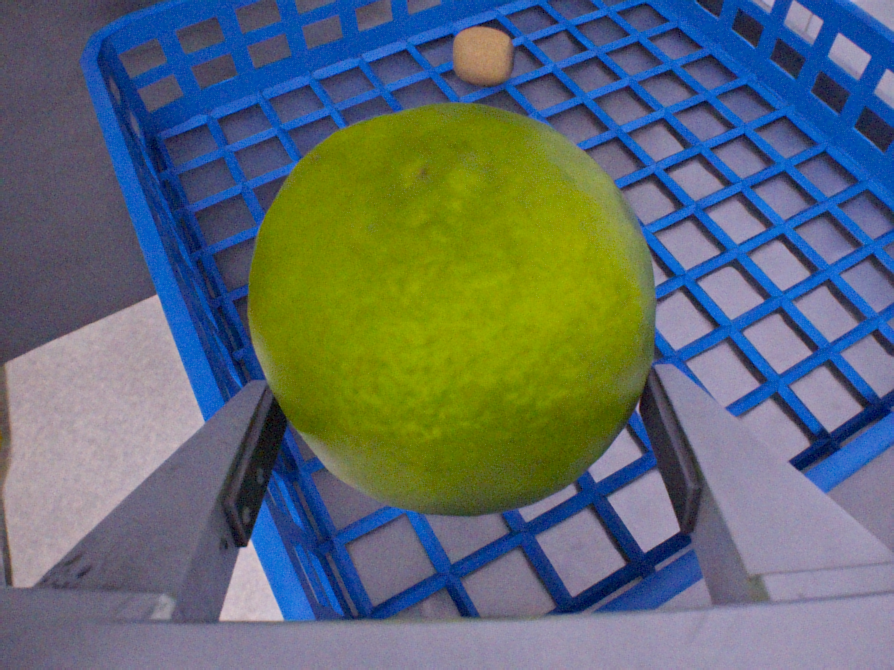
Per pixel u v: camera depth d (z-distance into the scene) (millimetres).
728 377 417
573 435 100
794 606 56
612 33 604
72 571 88
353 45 578
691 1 589
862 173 495
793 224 472
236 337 434
